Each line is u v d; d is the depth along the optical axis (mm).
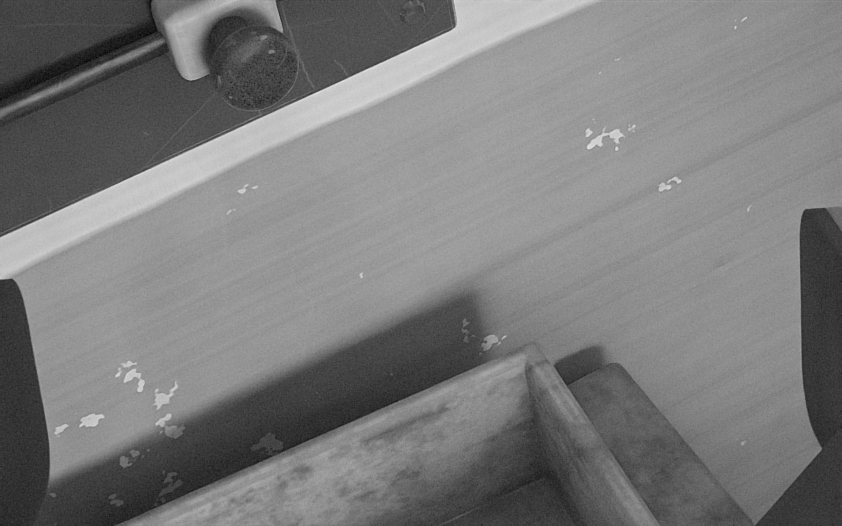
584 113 593
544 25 560
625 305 665
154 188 527
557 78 577
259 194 548
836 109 653
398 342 619
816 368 164
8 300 163
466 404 572
